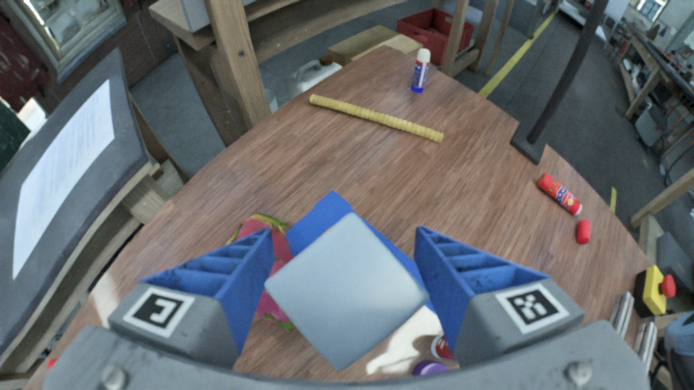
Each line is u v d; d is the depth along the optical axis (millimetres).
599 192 1151
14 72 542
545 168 355
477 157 364
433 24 1497
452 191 337
